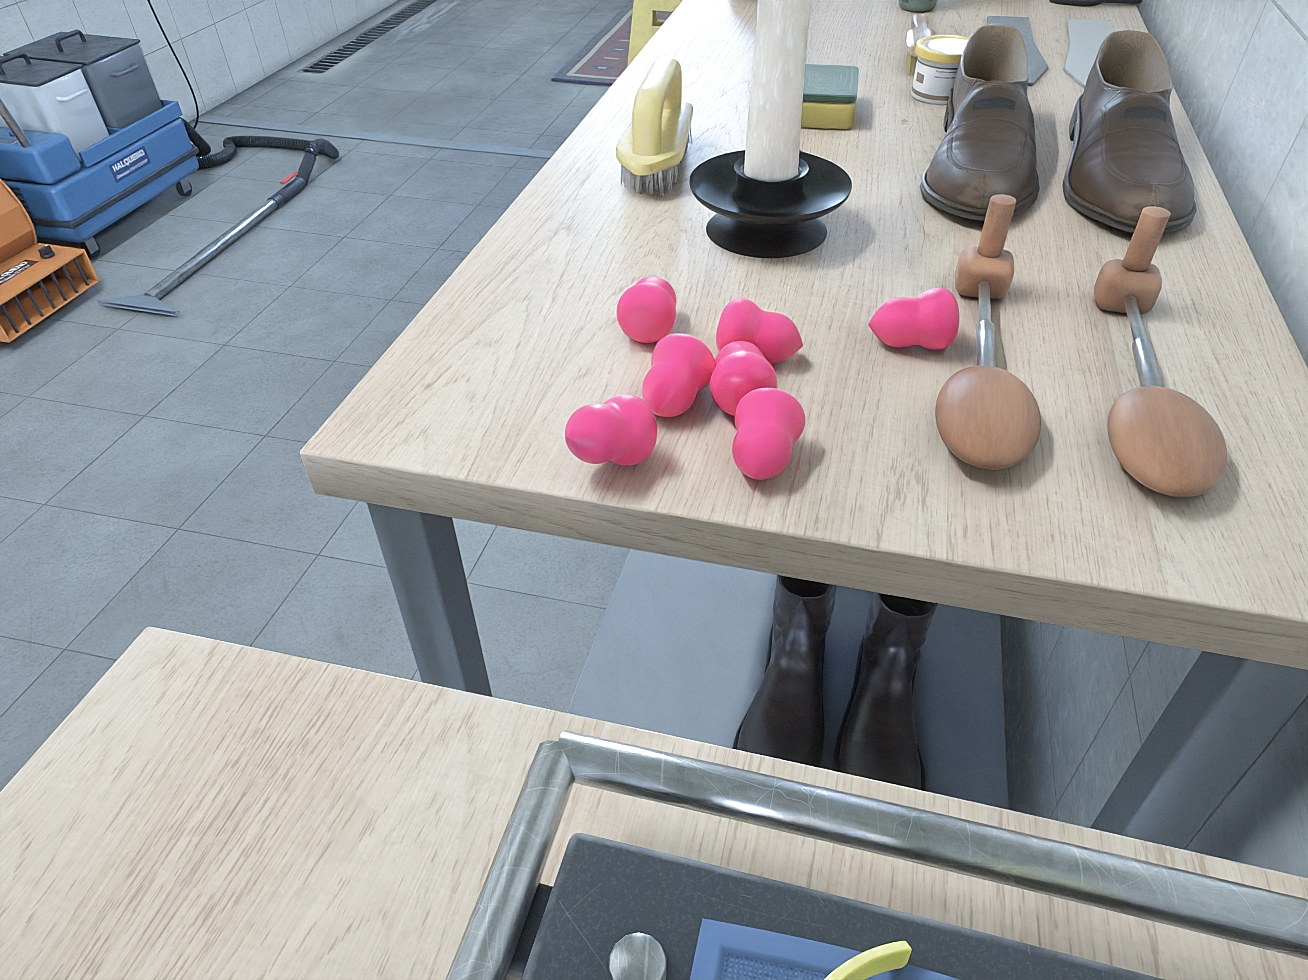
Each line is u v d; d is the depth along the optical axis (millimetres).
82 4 2881
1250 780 632
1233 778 572
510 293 698
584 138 931
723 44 1158
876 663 1116
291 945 341
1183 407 531
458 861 363
